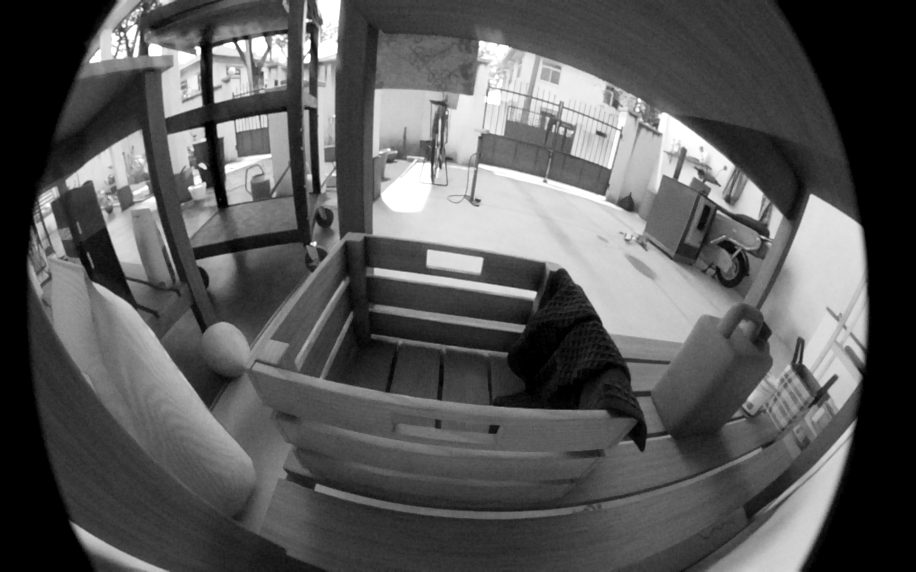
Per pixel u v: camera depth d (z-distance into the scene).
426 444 0.199
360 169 0.387
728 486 0.260
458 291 0.417
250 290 0.890
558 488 0.258
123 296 0.343
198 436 0.253
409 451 0.209
